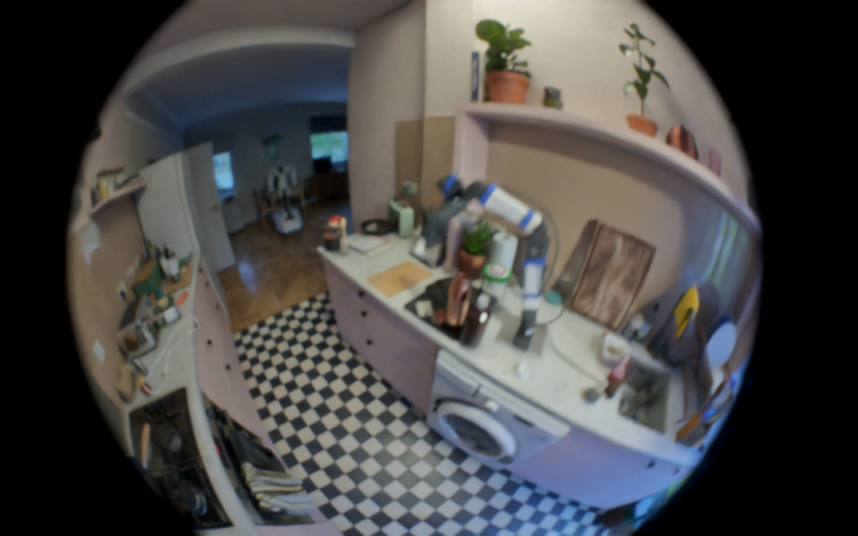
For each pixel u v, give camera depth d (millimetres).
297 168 5116
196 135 2714
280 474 499
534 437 597
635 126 415
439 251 1299
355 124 1815
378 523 604
